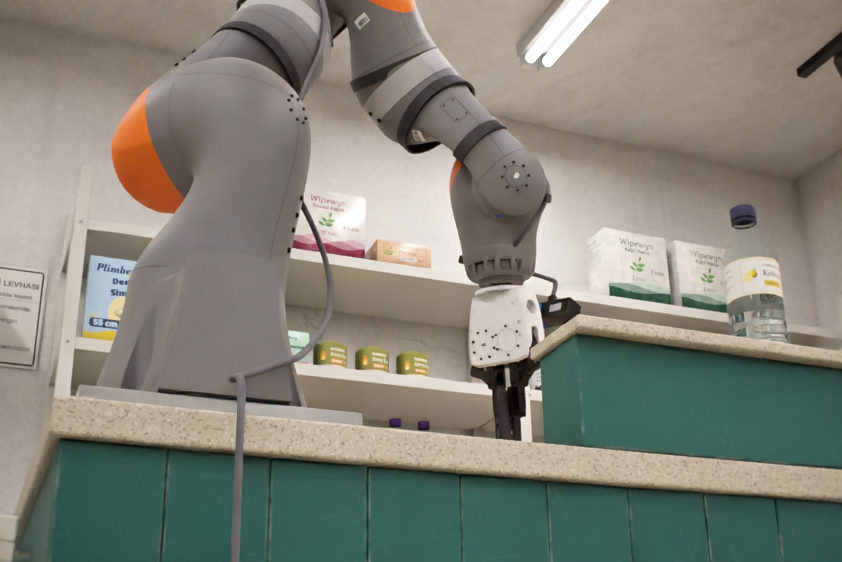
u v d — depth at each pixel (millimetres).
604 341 1264
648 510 1218
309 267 3058
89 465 1020
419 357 3060
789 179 4264
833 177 4080
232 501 1056
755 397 1314
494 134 1568
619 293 3382
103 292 2800
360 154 3592
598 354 1254
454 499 1140
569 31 3296
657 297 3432
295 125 1290
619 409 1238
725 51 3513
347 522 1090
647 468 1223
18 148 3177
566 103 3780
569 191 3847
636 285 3418
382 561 1088
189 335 1106
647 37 3445
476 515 1142
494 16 3343
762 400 1316
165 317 1158
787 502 1291
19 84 3249
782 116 3864
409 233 3551
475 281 1622
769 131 3955
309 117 3573
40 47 3317
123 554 1002
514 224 1584
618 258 3429
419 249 3183
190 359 1097
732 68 3599
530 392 3123
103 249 2936
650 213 3944
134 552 1006
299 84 1465
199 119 1262
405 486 1126
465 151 1556
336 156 3556
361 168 3574
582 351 1248
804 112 3842
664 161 4058
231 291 1139
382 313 3362
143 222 3236
